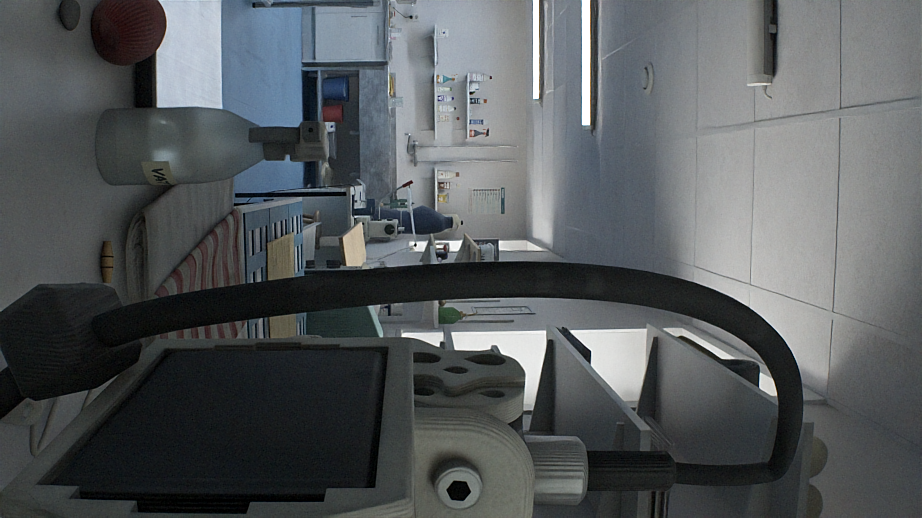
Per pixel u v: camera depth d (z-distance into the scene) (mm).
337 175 8553
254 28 5495
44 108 589
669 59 3699
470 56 8472
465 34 8442
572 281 71
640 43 4175
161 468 56
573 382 1738
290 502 51
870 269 2033
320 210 5900
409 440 62
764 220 2703
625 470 120
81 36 656
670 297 74
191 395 70
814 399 2257
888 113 1926
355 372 76
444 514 98
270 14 6112
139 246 766
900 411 1887
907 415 1856
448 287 69
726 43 2996
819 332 2317
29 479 53
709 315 77
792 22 2437
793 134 2467
